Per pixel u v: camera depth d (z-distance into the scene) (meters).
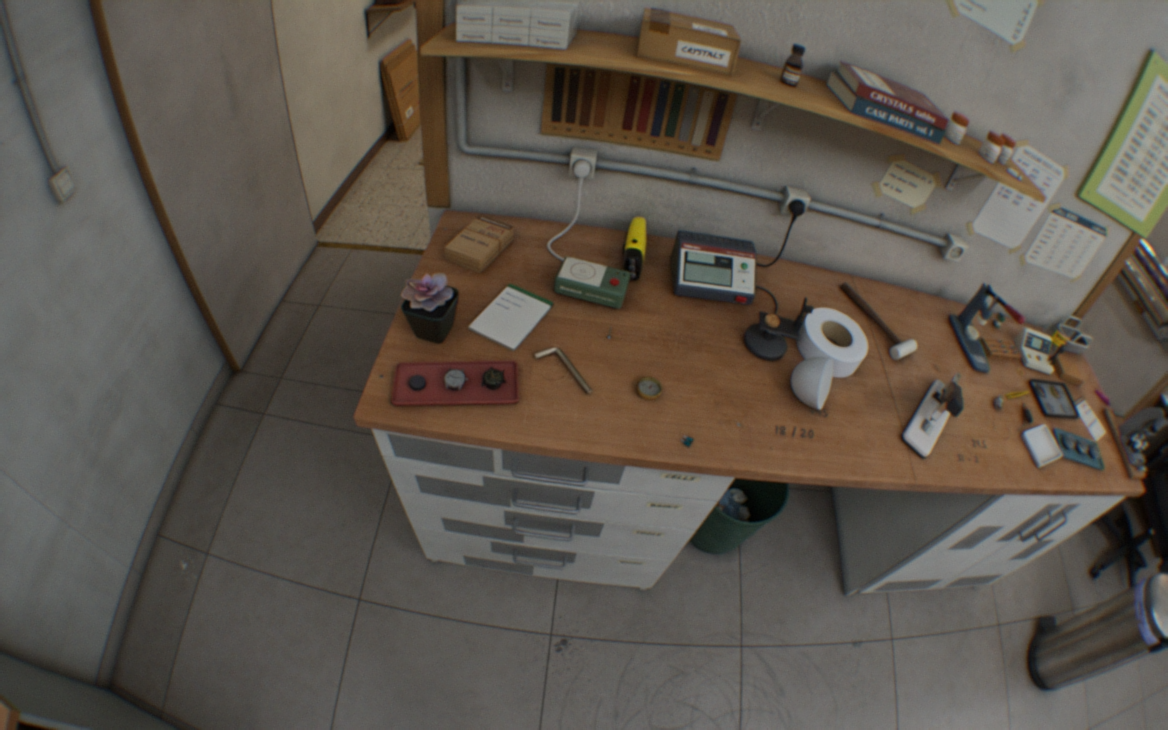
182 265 1.480
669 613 1.546
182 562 1.415
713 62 0.795
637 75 0.976
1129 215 0.904
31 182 0.764
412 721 1.253
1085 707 1.202
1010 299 1.265
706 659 1.454
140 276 1.297
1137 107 0.673
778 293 1.202
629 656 1.450
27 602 0.796
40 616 0.837
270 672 1.262
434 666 1.370
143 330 1.352
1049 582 1.609
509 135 1.119
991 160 0.821
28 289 0.831
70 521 1.023
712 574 1.638
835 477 0.897
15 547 0.786
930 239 1.148
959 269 1.226
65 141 0.842
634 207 1.243
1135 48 0.577
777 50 0.891
